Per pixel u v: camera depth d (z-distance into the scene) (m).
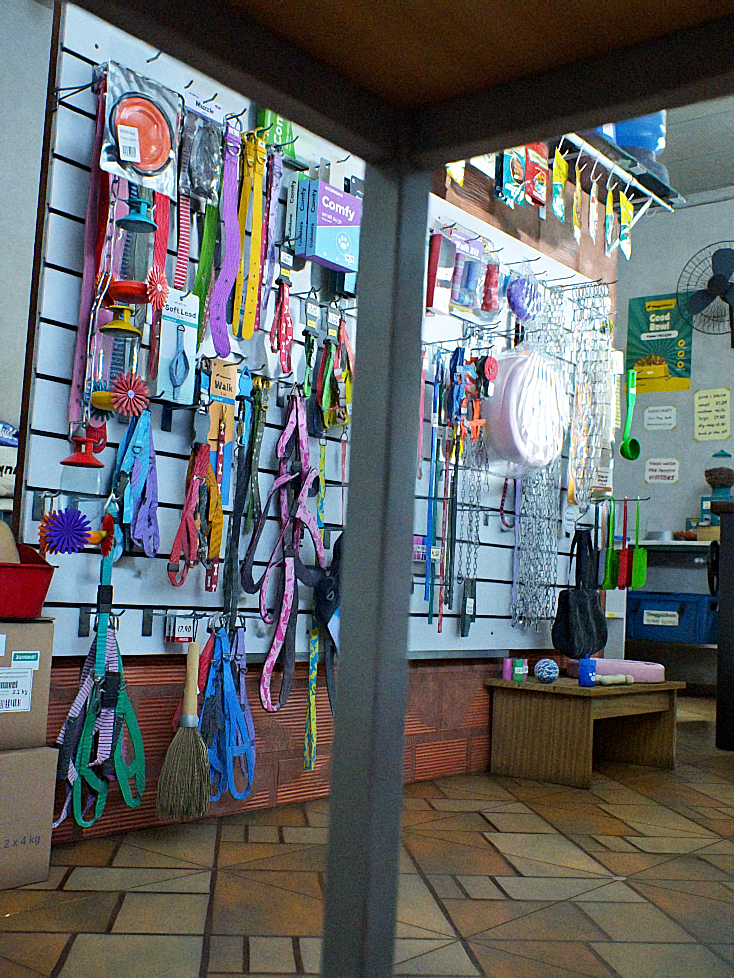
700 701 5.851
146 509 2.025
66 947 1.447
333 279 2.524
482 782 2.914
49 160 1.979
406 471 0.614
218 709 2.141
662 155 6.096
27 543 1.925
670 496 6.513
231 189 2.204
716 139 5.854
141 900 1.677
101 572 1.898
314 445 2.501
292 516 2.319
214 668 2.126
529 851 2.138
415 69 0.576
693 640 5.960
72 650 1.977
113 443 2.075
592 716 2.918
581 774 2.907
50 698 1.990
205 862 1.926
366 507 0.606
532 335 3.201
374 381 0.612
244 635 2.315
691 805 2.731
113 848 1.993
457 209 2.975
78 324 2.002
